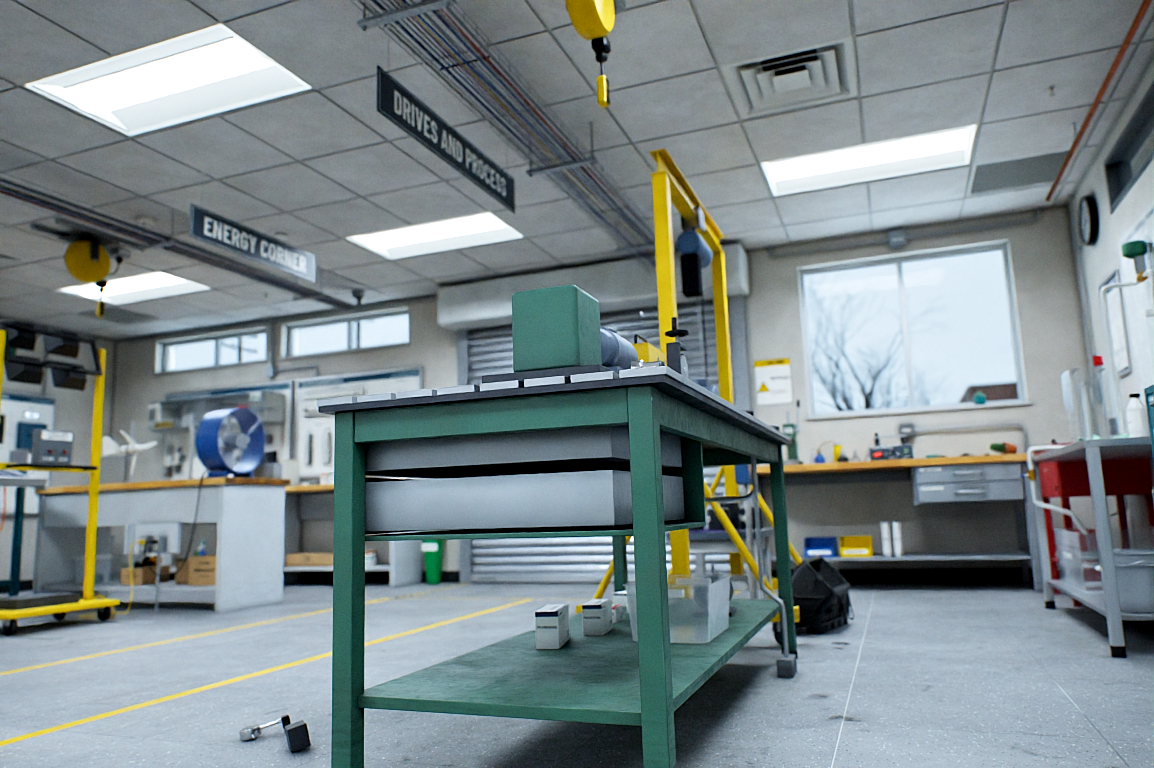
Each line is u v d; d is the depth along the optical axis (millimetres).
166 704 2754
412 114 3594
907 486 6039
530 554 6995
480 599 5785
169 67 3802
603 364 1973
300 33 3506
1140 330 4206
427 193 5294
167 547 5683
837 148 4825
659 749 1472
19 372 5008
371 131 4418
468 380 7404
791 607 3205
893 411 6119
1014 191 5599
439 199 5402
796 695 2582
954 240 6136
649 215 5826
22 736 2391
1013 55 3870
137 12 3324
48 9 3286
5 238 5856
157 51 3700
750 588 3952
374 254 6488
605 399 1600
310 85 3941
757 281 6639
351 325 8190
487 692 1728
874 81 4067
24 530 8063
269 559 5933
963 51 3820
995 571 5759
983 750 1958
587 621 2471
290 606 5741
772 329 6546
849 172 5305
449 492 1765
